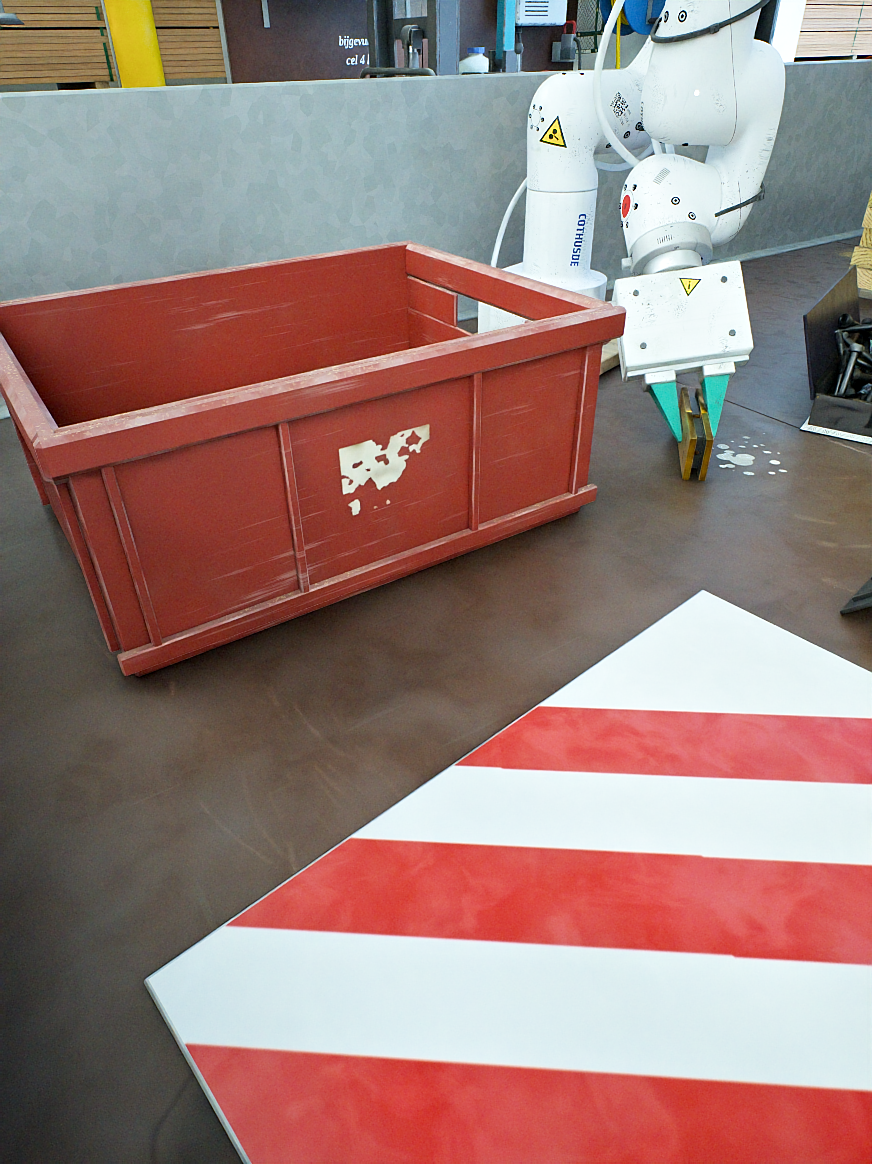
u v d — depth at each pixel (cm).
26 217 78.2
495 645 50.0
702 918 33.8
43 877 36.4
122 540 42.1
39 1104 28.5
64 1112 28.3
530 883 35.3
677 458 72.2
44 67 391.0
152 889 35.8
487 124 101.1
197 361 67.8
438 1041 29.8
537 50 407.5
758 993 31.1
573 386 56.4
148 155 81.5
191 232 87.4
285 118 87.2
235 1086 28.6
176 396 68.2
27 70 387.9
